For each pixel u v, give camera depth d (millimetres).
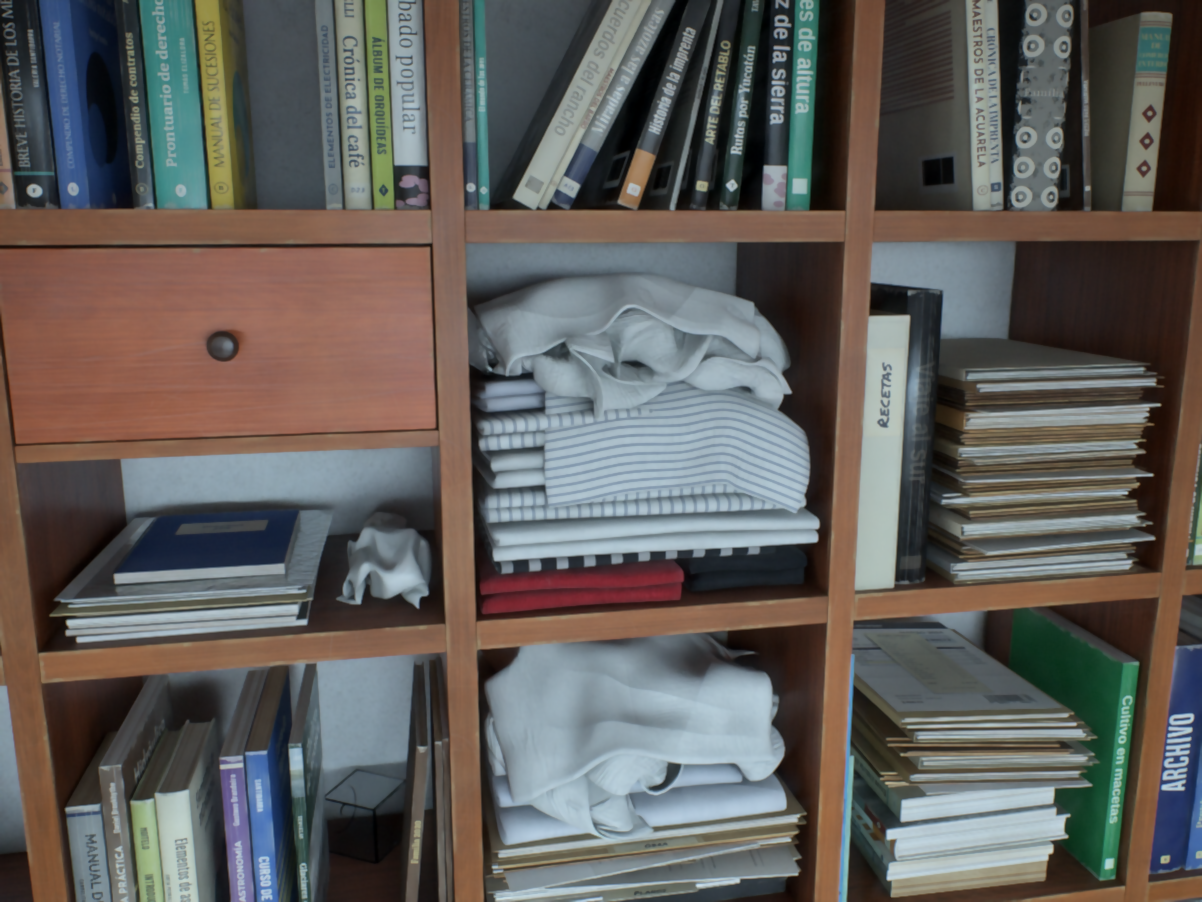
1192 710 1233
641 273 1059
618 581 1056
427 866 1290
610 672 1152
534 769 1085
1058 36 1031
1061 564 1150
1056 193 1068
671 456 1035
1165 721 1210
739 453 1034
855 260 1023
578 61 986
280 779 1122
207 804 1114
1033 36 1028
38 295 890
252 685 1186
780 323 1199
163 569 1015
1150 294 1168
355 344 949
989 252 1416
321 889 1176
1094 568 1170
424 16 908
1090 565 1167
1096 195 1126
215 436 942
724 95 991
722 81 986
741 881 1213
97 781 1044
